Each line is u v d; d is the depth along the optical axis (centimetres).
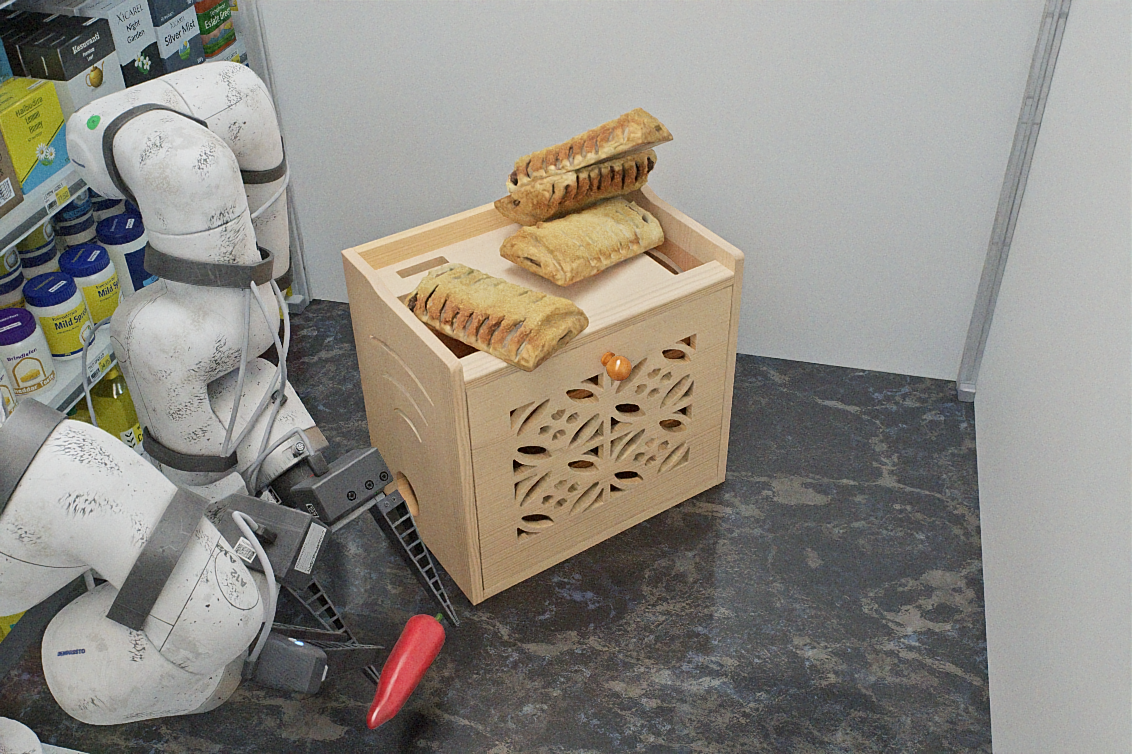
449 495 107.9
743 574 116.3
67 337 207.6
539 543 114.5
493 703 104.3
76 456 60.9
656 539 120.4
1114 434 74.7
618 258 109.6
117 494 61.4
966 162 124.4
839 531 120.9
